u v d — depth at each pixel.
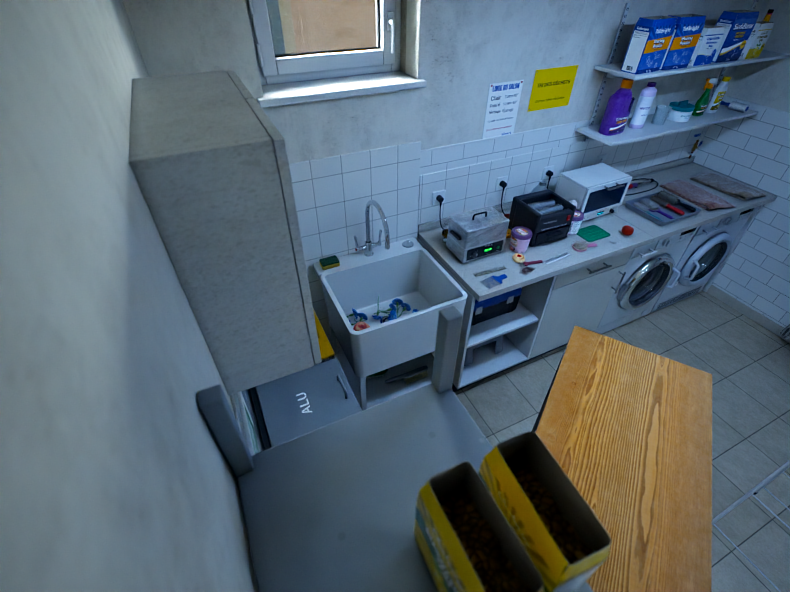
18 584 0.139
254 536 0.582
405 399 0.758
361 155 1.976
